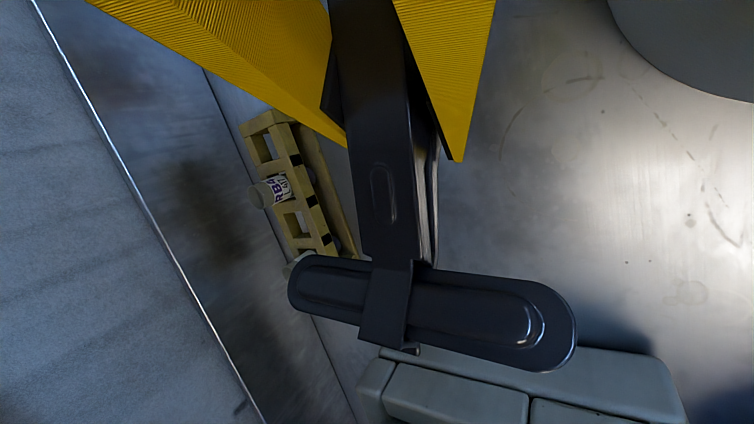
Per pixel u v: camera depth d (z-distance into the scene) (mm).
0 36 173
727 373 143
